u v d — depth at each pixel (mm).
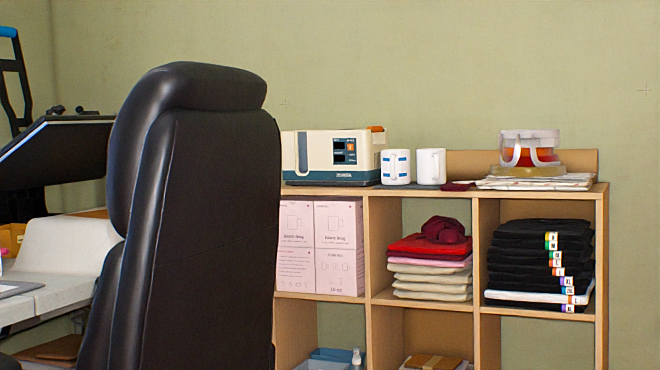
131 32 2663
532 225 1980
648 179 2029
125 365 1081
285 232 2127
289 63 2426
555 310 1837
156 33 2621
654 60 1995
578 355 2147
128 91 2692
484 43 2170
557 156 1911
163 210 1080
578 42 2067
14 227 2243
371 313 2042
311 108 2410
